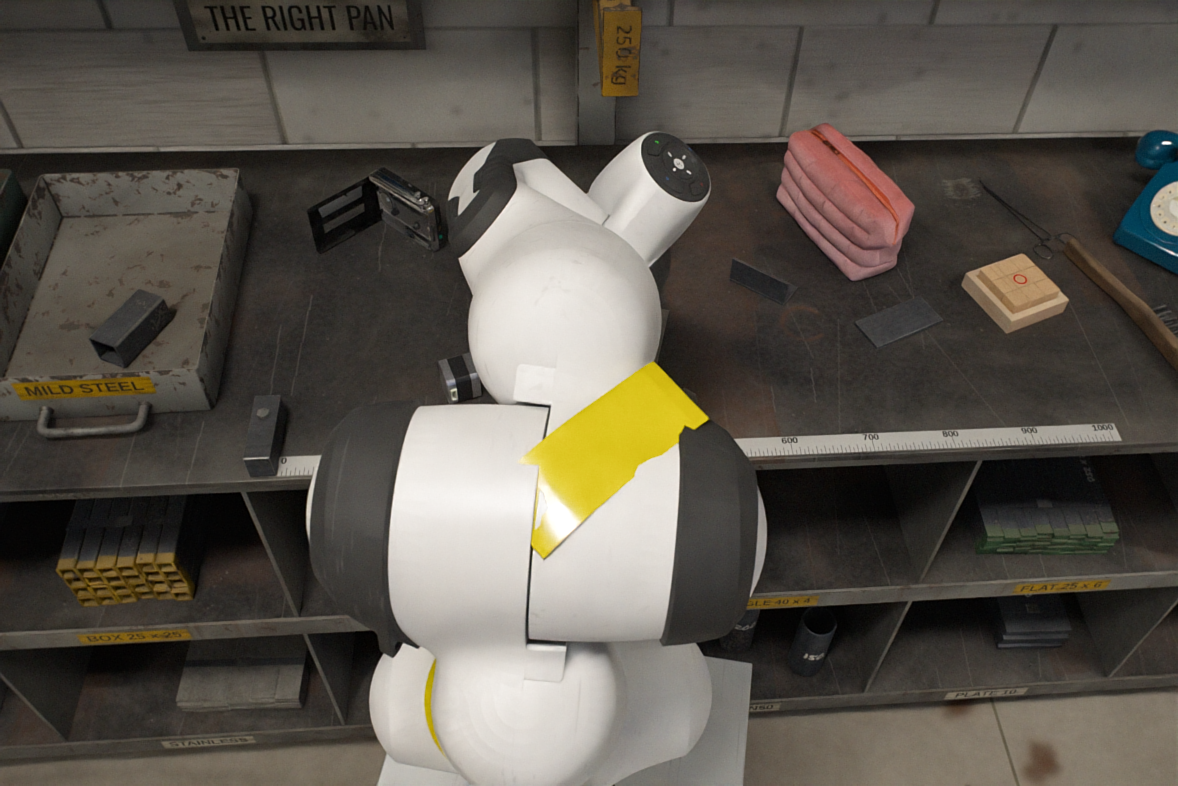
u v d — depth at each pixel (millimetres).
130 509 1443
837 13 1565
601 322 503
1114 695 1990
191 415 1228
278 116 1628
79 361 1270
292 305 1349
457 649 494
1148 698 1989
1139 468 1688
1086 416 1283
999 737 1927
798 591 1518
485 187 670
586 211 827
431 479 454
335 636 1693
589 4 1423
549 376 501
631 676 741
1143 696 1991
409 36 1502
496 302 508
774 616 1913
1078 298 1417
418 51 1558
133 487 1163
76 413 1211
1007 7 1580
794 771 1871
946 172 1583
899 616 1618
